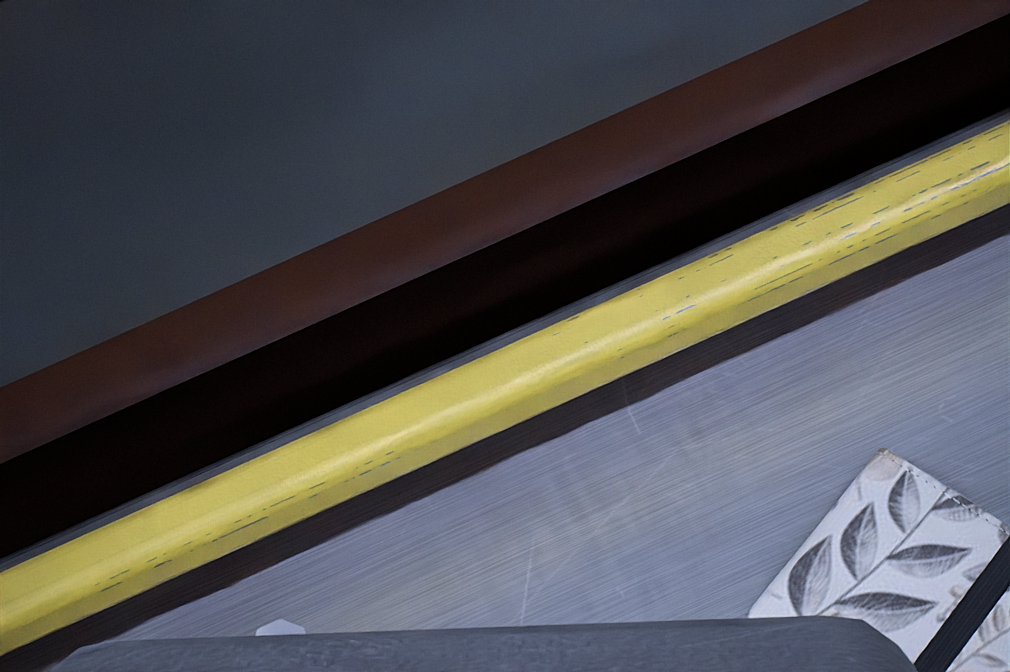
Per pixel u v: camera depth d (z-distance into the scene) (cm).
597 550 59.5
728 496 59.5
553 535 60.0
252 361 65.6
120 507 63.5
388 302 65.7
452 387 57.0
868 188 57.7
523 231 65.9
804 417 60.3
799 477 59.4
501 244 65.9
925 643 54.1
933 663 53.7
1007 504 57.7
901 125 66.1
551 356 56.9
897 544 55.6
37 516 65.3
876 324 61.4
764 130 66.1
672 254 66.0
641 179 66.0
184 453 65.4
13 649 57.5
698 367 61.8
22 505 65.3
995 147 57.4
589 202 66.0
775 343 61.7
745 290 57.0
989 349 60.2
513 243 65.8
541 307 65.8
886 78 66.2
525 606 59.1
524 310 65.8
